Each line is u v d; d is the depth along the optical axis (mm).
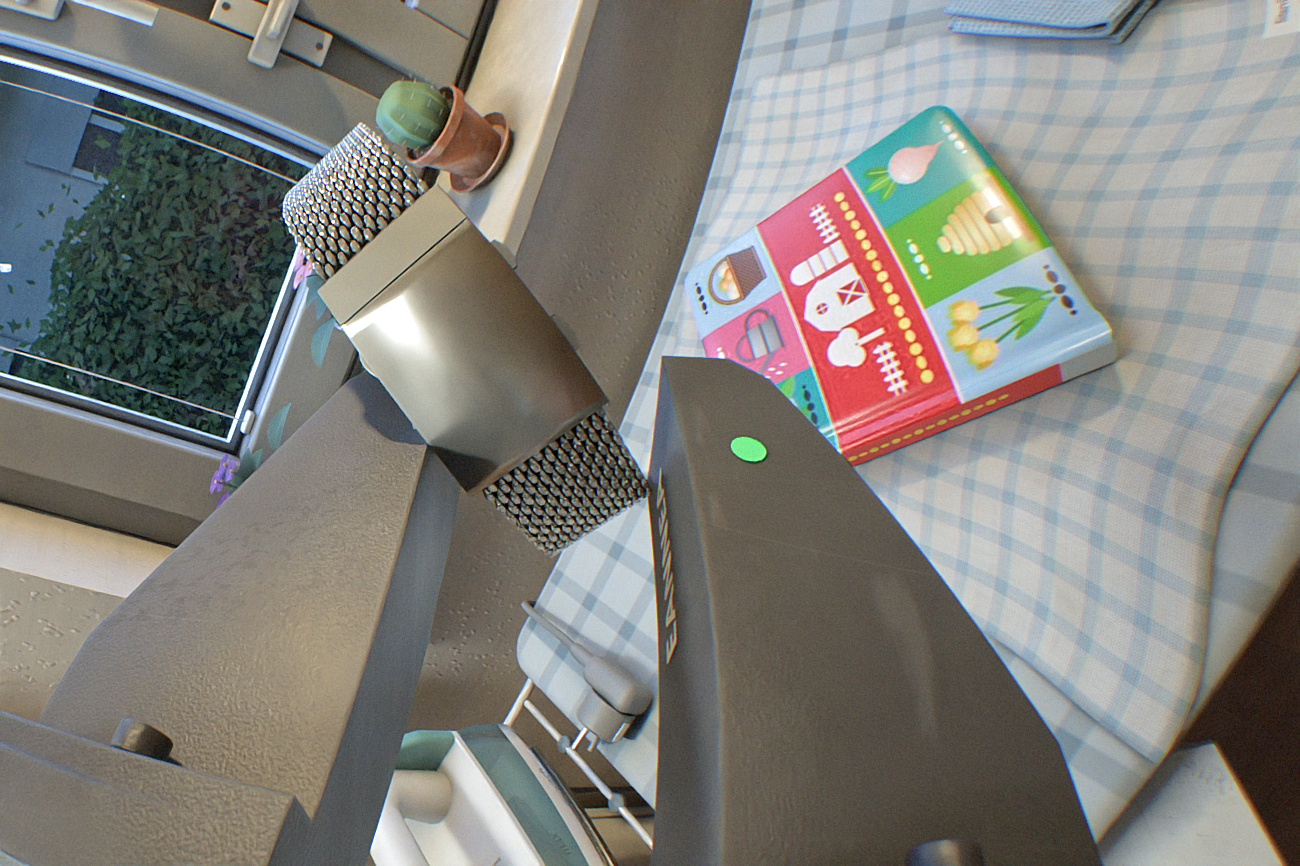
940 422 178
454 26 507
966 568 166
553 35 410
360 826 62
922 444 195
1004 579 148
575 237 486
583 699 386
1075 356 115
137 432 633
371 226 78
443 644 631
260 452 558
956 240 160
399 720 73
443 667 643
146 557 640
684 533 60
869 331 208
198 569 75
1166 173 84
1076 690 112
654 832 54
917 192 177
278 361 638
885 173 193
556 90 408
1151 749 83
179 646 68
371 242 76
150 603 74
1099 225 110
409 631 73
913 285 184
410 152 507
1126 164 96
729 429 60
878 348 204
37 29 455
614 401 558
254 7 478
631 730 341
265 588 69
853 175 212
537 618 431
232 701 60
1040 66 121
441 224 70
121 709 64
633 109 443
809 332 244
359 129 93
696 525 54
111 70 505
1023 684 133
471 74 541
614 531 397
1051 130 122
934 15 166
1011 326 139
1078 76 107
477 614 624
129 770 50
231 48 492
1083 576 116
